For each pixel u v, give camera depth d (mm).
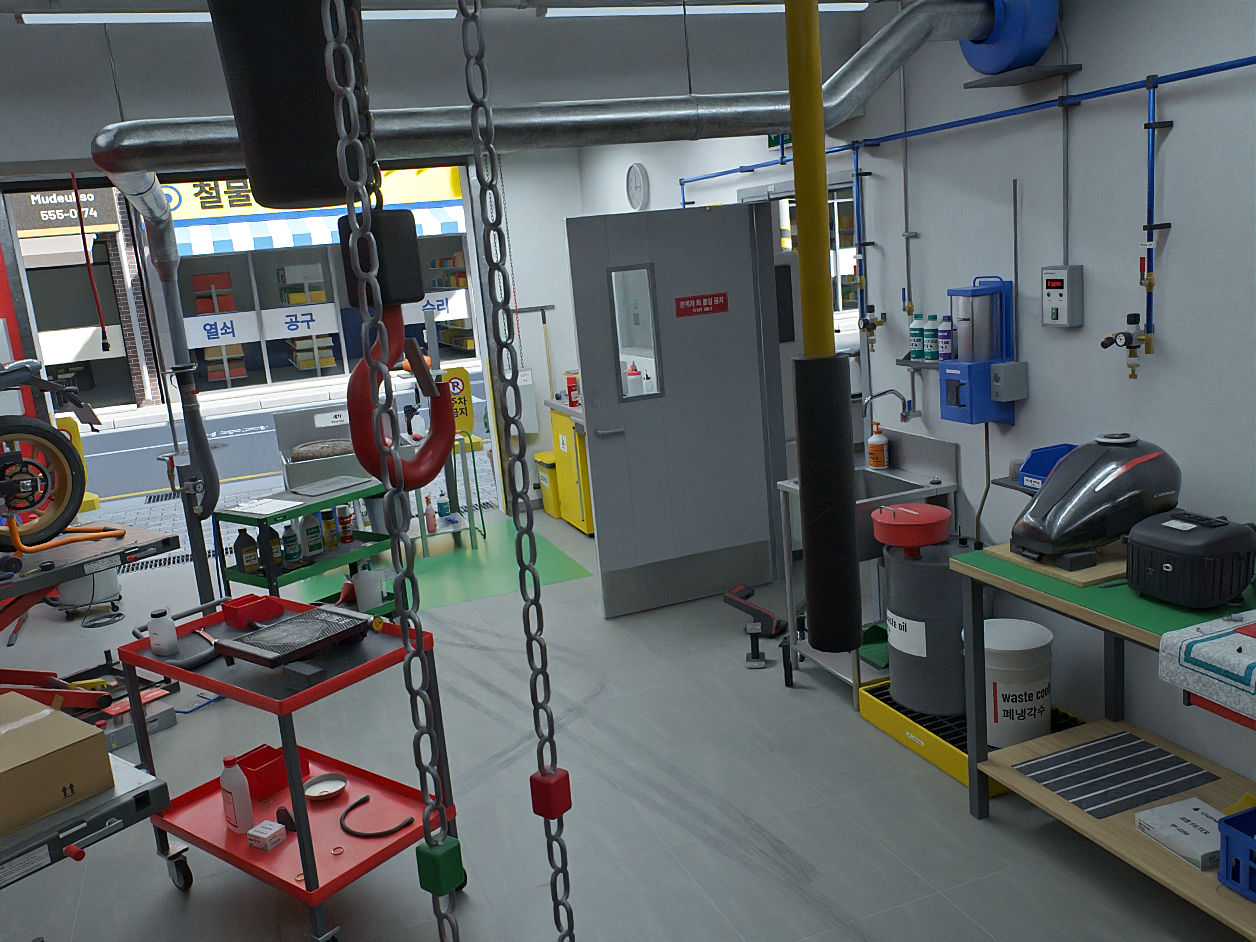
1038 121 3619
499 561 6892
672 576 5738
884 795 3674
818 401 517
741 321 5651
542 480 7954
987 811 3481
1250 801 3070
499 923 3173
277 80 678
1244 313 3016
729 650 5069
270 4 668
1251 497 3086
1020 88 3673
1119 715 3625
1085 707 3846
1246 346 3026
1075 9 3404
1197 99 3051
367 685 5062
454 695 4850
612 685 4795
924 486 4323
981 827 3433
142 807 2637
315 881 2941
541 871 3416
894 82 4303
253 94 683
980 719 3411
